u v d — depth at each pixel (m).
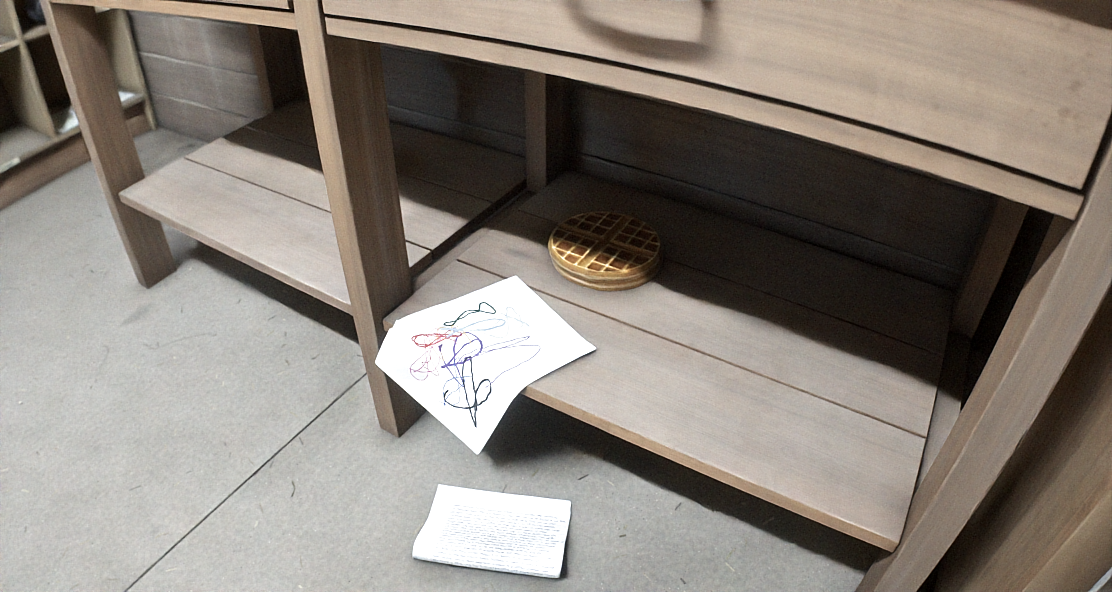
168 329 1.388
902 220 1.063
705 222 1.210
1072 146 0.402
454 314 1.020
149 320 1.411
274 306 1.444
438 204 1.265
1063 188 0.425
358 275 0.959
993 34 0.397
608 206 1.252
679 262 1.118
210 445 1.145
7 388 1.241
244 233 1.205
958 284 1.047
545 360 0.943
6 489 1.044
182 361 1.311
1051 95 0.394
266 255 1.149
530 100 1.225
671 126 1.212
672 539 1.004
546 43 0.597
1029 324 0.488
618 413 0.869
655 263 1.065
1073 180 0.413
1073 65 0.376
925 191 1.015
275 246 1.170
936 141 0.459
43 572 0.925
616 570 0.966
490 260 1.126
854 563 0.953
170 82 2.037
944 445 0.680
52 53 2.045
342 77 0.790
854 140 0.500
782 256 1.129
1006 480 0.771
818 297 1.043
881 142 0.488
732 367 0.928
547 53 0.608
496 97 1.388
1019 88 0.405
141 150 2.091
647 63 0.556
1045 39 0.379
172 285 1.509
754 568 0.959
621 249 1.078
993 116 0.425
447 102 1.465
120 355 1.323
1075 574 0.499
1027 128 0.415
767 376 0.915
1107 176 0.397
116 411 1.201
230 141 1.515
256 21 0.796
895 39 0.437
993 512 0.772
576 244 1.090
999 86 0.413
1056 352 0.482
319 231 1.203
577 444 1.152
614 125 1.276
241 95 1.858
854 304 1.029
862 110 0.479
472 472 1.109
